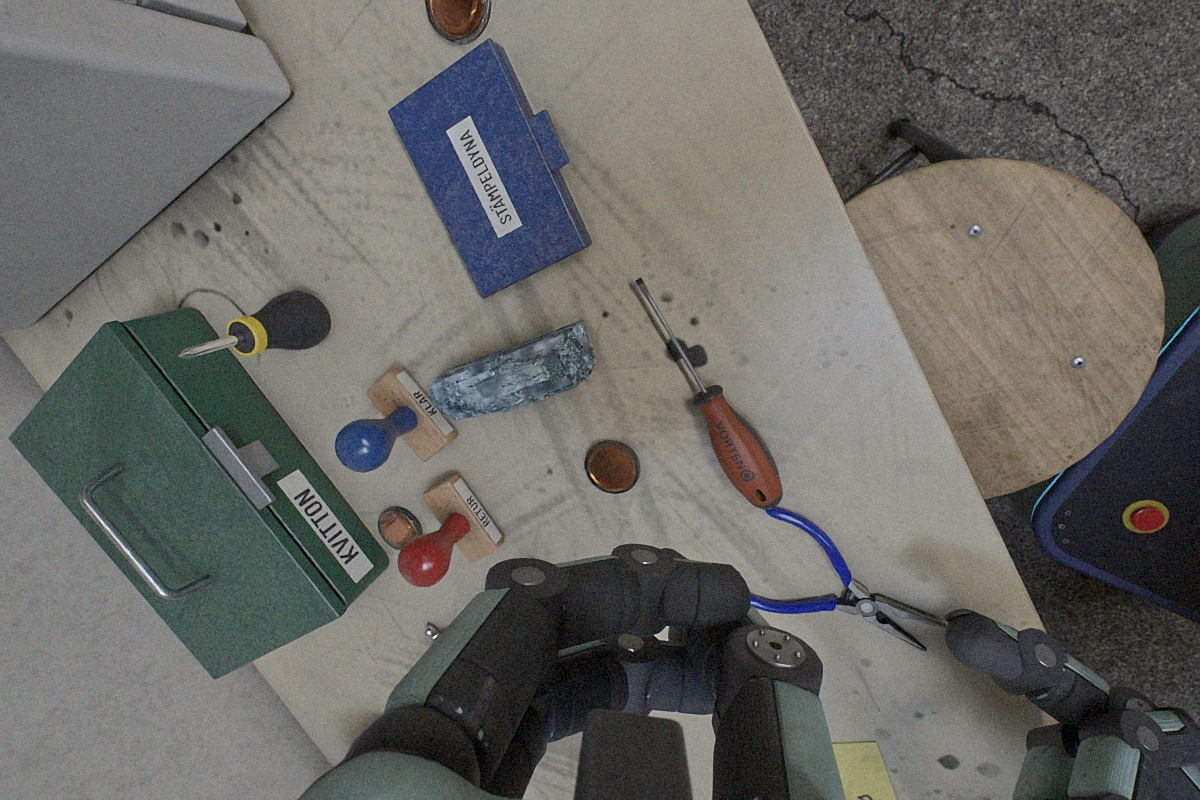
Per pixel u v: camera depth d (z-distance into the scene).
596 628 0.166
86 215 0.345
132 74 0.253
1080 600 1.057
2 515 0.459
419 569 0.344
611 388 0.348
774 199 0.288
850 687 0.372
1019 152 0.860
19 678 0.430
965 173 0.486
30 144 0.263
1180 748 0.234
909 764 0.379
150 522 0.416
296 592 0.396
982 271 0.507
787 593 0.361
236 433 0.395
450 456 0.399
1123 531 0.752
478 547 0.398
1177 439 0.700
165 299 0.424
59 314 0.461
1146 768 0.225
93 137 0.280
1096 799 0.217
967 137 0.872
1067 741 0.257
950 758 0.368
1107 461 0.730
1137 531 0.746
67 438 0.410
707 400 0.310
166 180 0.352
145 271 0.421
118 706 0.470
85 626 0.473
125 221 0.375
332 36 0.323
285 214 0.371
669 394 0.339
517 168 0.302
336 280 0.377
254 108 0.325
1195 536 0.731
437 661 0.123
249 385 0.420
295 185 0.362
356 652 0.500
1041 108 0.836
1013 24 0.813
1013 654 0.261
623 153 0.301
